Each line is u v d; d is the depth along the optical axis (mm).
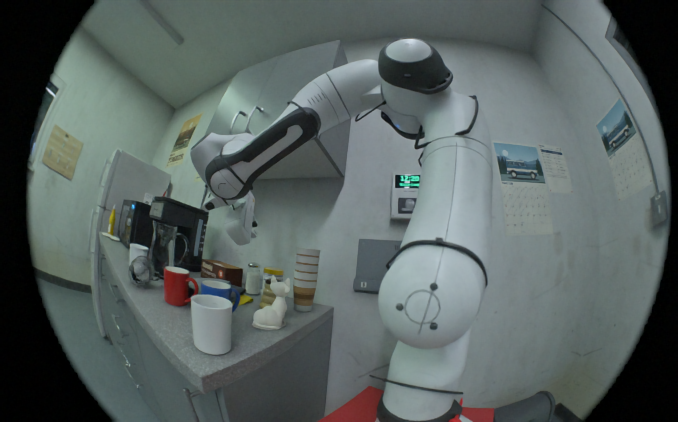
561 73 569
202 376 147
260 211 962
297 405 364
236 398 185
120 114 1068
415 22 997
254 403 219
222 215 1031
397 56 225
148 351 224
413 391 154
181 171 1330
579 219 517
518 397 340
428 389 145
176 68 1269
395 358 208
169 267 380
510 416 205
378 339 657
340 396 594
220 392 166
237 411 171
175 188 1292
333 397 598
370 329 678
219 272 682
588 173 536
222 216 1029
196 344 209
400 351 217
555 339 393
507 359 465
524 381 373
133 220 640
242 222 471
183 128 1589
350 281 757
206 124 1418
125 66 861
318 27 1129
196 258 771
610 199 351
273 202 957
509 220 652
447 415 130
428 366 171
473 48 965
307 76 686
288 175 903
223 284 416
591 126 444
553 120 682
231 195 335
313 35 1205
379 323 678
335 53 699
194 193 1177
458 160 215
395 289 151
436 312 124
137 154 1453
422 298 132
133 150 1383
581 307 377
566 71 510
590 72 293
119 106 1017
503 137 754
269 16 987
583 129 525
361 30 1143
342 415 244
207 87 1670
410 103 282
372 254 766
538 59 758
